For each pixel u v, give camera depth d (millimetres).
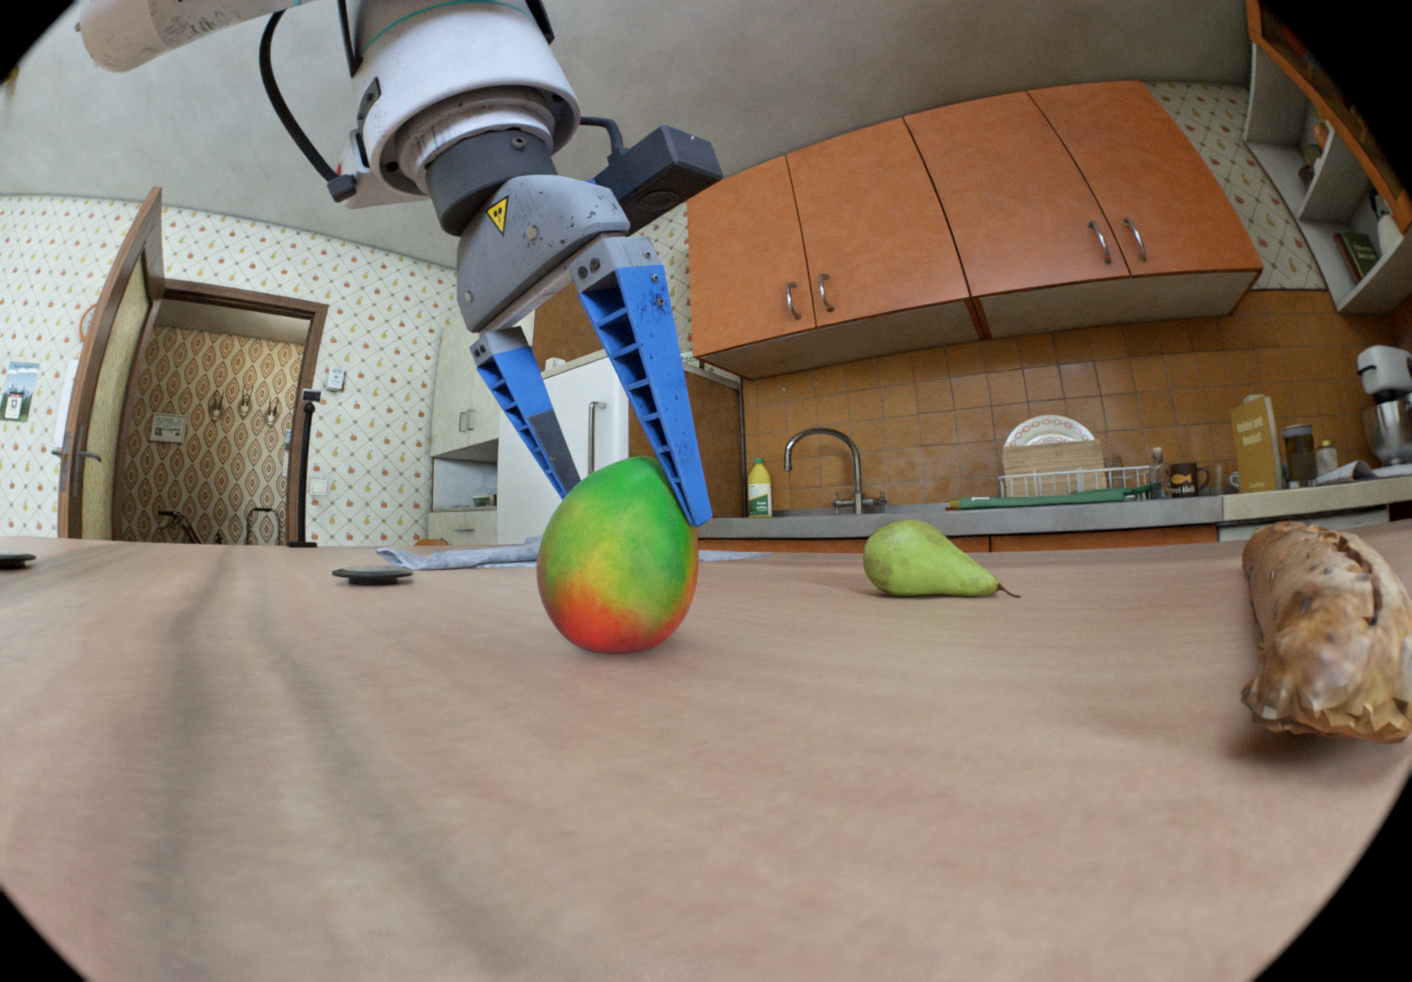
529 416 217
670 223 1988
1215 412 719
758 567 557
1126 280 685
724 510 1577
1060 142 703
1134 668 102
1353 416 346
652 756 97
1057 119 688
